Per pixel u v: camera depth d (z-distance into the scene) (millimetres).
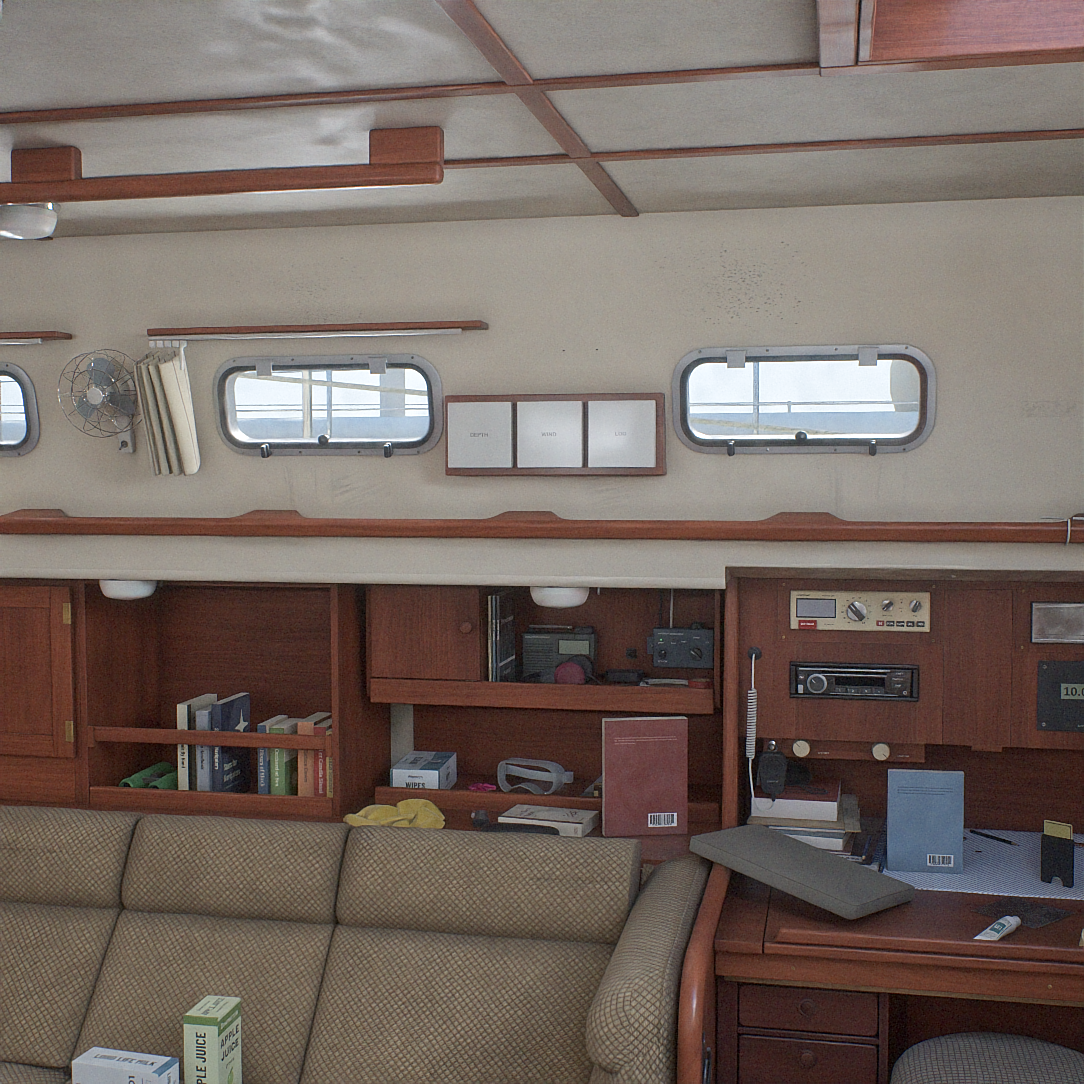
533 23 1407
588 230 2495
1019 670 2689
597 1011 2014
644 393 2516
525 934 2518
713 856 2502
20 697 3073
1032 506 2456
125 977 2584
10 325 2777
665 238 2471
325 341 2649
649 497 2595
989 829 2977
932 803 2652
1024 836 2920
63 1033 2544
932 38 1458
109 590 2889
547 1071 2350
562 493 2627
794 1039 2322
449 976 2484
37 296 2749
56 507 2858
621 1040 1984
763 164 2068
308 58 1526
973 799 2988
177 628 3368
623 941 2246
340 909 2586
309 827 2672
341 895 2592
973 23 1449
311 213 2459
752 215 2430
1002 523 2424
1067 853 2562
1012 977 2212
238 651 3338
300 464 2723
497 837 2596
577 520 2583
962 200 2354
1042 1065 2205
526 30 1430
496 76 1598
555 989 2437
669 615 3205
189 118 1787
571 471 2552
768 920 2392
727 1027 2344
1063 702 2672
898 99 1703
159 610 3376
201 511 2792
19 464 2851
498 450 2553
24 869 2715
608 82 1599
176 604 3366
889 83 1631
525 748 3325
